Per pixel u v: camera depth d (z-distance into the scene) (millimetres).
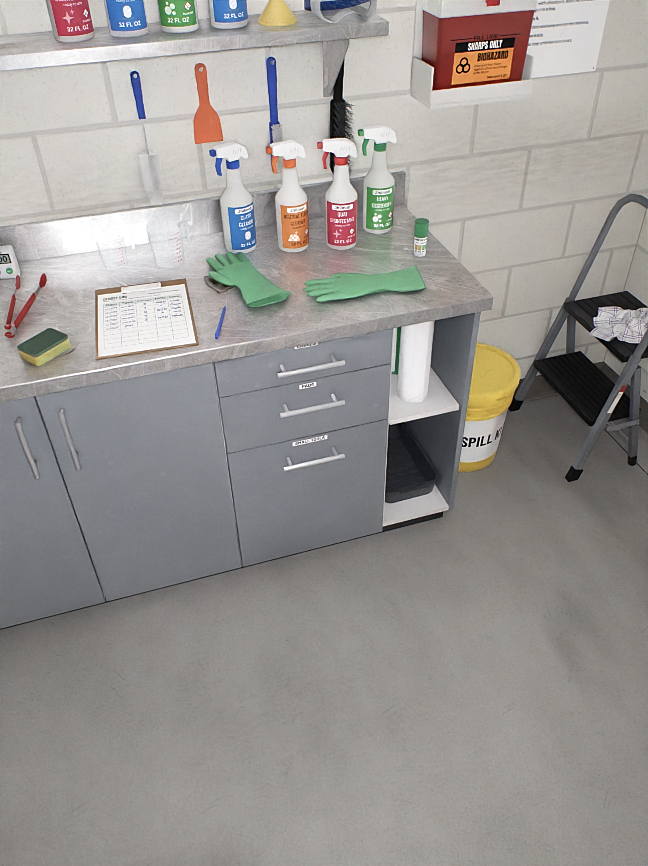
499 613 2164
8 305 1800
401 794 1771
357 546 2368
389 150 2117
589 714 1920
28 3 1637
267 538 2135
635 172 2431
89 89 1781
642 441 2738
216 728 1905
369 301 1790
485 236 2406
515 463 2656
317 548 2361
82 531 1898
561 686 1982
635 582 2243
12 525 1813
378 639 2102
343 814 1738
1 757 1854
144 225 2013
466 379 2010
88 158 1879
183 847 1687
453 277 1876
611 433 2776
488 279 2521
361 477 2096
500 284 2550
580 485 2566
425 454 2421
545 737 1874
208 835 1706
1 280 1897
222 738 1884
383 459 2078
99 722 1922
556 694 1964
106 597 2081
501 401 2427
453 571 2285
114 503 1871
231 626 2143
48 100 1769
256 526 2089
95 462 1771
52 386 1577
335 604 2197
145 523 1948
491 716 1919
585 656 2051
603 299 2596
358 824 1720
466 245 2405
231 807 1753
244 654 2071
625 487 2555
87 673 2032
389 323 1751
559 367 2696
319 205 2136
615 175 2414
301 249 1991
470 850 1674
